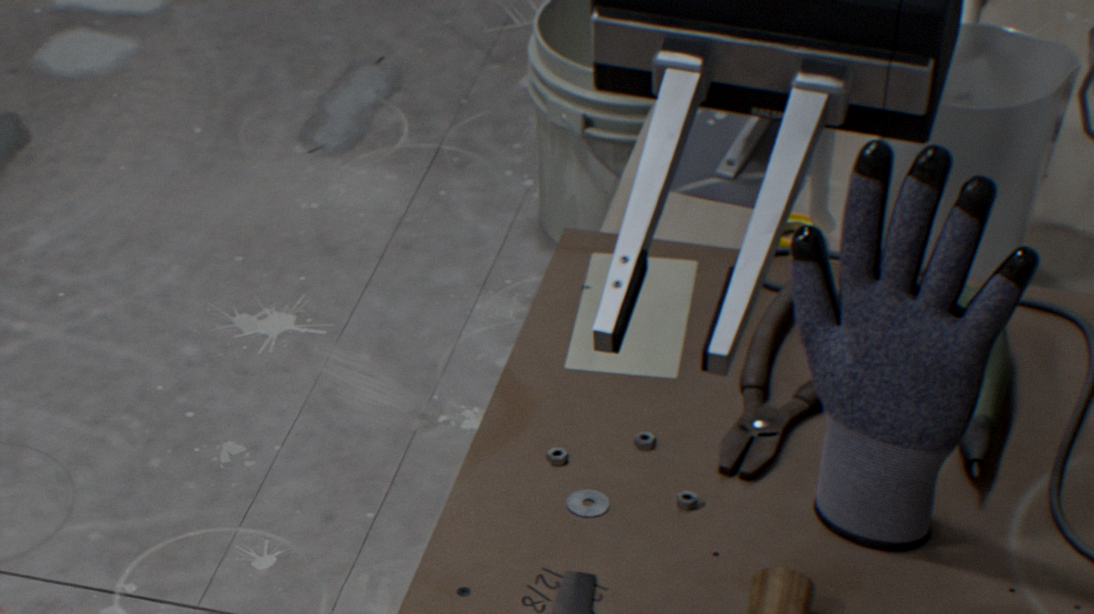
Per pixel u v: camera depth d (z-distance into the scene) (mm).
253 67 3619
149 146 3466
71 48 3711
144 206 3340
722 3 711
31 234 3311
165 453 2901
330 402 2949
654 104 1876
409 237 3218
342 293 3130
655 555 1342
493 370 2969
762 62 719
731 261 1559
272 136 3456
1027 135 1556
